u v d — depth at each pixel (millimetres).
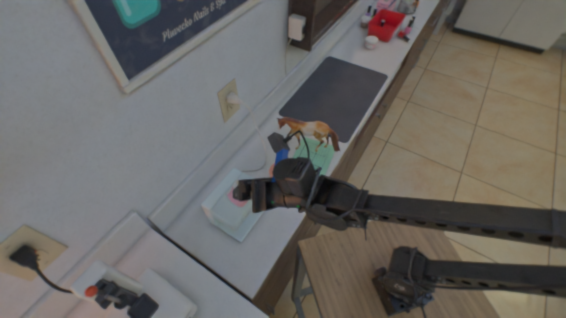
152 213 765
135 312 567
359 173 1926
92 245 641
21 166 443
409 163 1966
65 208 541
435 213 391
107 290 456
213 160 898
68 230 569
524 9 2481
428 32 2219
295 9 900
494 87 2427
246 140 1037
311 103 1154
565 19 2380
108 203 627
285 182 500
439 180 1876
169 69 609
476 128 2147
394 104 2331
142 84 567
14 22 362
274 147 582
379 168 1947
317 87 1214
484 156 1986
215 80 759
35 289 563
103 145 552
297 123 910
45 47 401
